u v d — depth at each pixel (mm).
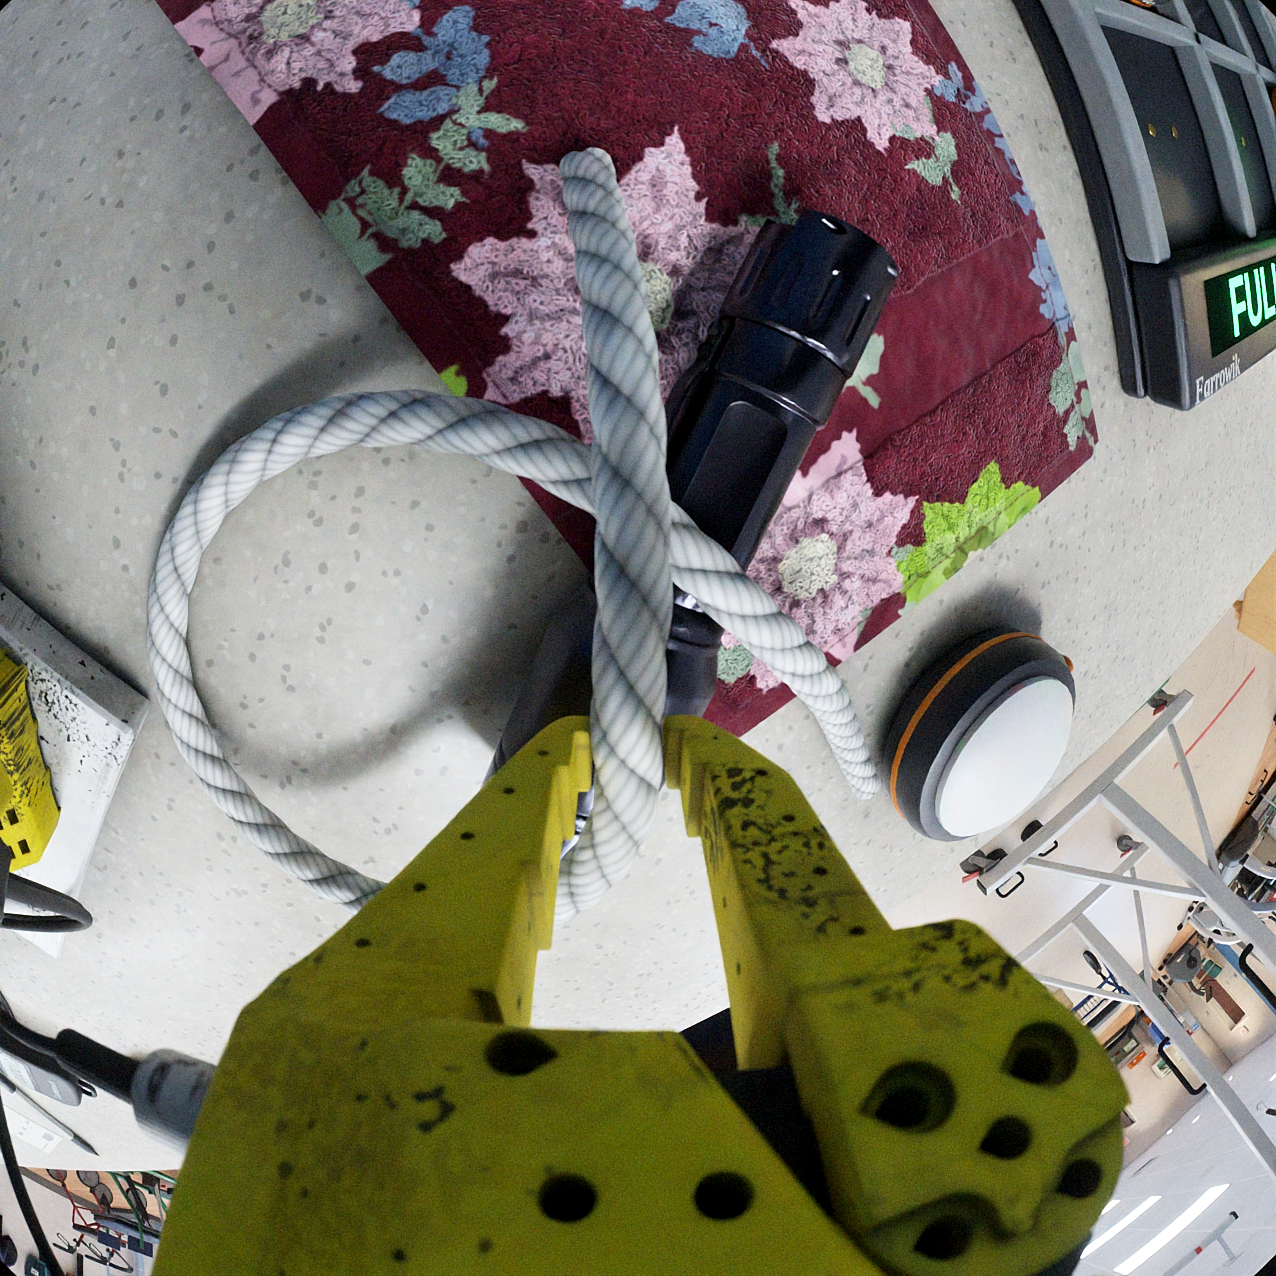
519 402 131
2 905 65
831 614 181
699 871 221
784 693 189
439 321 119
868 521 171
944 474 171
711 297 131
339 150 95
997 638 195
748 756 88
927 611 198
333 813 169
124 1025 187
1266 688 2805
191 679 136
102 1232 1281
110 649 128
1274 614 1453
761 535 130
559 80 99
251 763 155
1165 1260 1520
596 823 103
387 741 164
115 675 132
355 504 135
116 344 99
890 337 147
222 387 114
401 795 173
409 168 101
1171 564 239
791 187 123
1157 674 277
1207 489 227
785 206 125
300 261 107
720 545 119
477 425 106
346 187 99
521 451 107
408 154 99
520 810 76
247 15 69
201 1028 198
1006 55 114
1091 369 175
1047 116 127
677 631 128
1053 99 124
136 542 121
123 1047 194
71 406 101
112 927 164
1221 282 134
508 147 104
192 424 115
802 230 105
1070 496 196
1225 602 280
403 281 113
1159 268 133
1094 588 223
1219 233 149
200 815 157
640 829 101
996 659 188
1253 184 141
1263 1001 5522
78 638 124
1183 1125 5593
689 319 132
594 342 88
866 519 170
